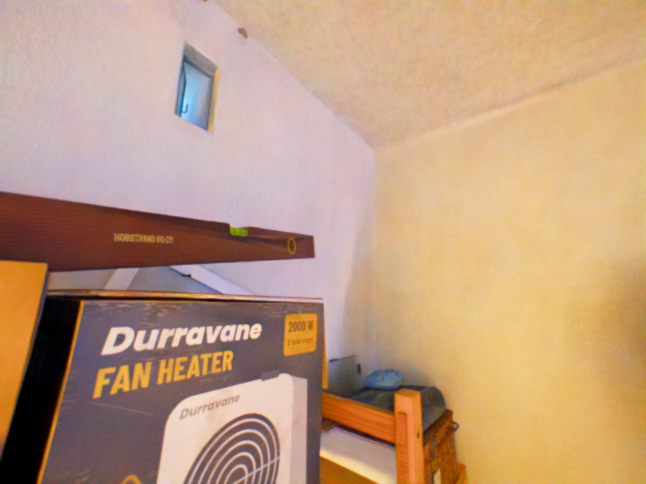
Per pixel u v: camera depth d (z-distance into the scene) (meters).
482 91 1.199
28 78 0.531
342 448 0.802
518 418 1.076
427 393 1.076
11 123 0.506
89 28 0.615
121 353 0.227
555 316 1.063
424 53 1.026
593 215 1.051
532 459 1.038
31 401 0.249
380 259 1.552
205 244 0.365
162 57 0.732
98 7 0.633
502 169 1.264
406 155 1.569
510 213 1.210
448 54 1.029
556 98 1.189
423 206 1.459
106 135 0.614
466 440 1.167
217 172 0.826
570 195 1.097
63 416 0.199
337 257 1.277
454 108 1.306
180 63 0.771
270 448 0.331
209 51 0.848
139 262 0.279
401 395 0.503
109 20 0.646
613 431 0.938
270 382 0.340
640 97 1.038
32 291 0.185
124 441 0.224
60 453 0.197
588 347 1.000
